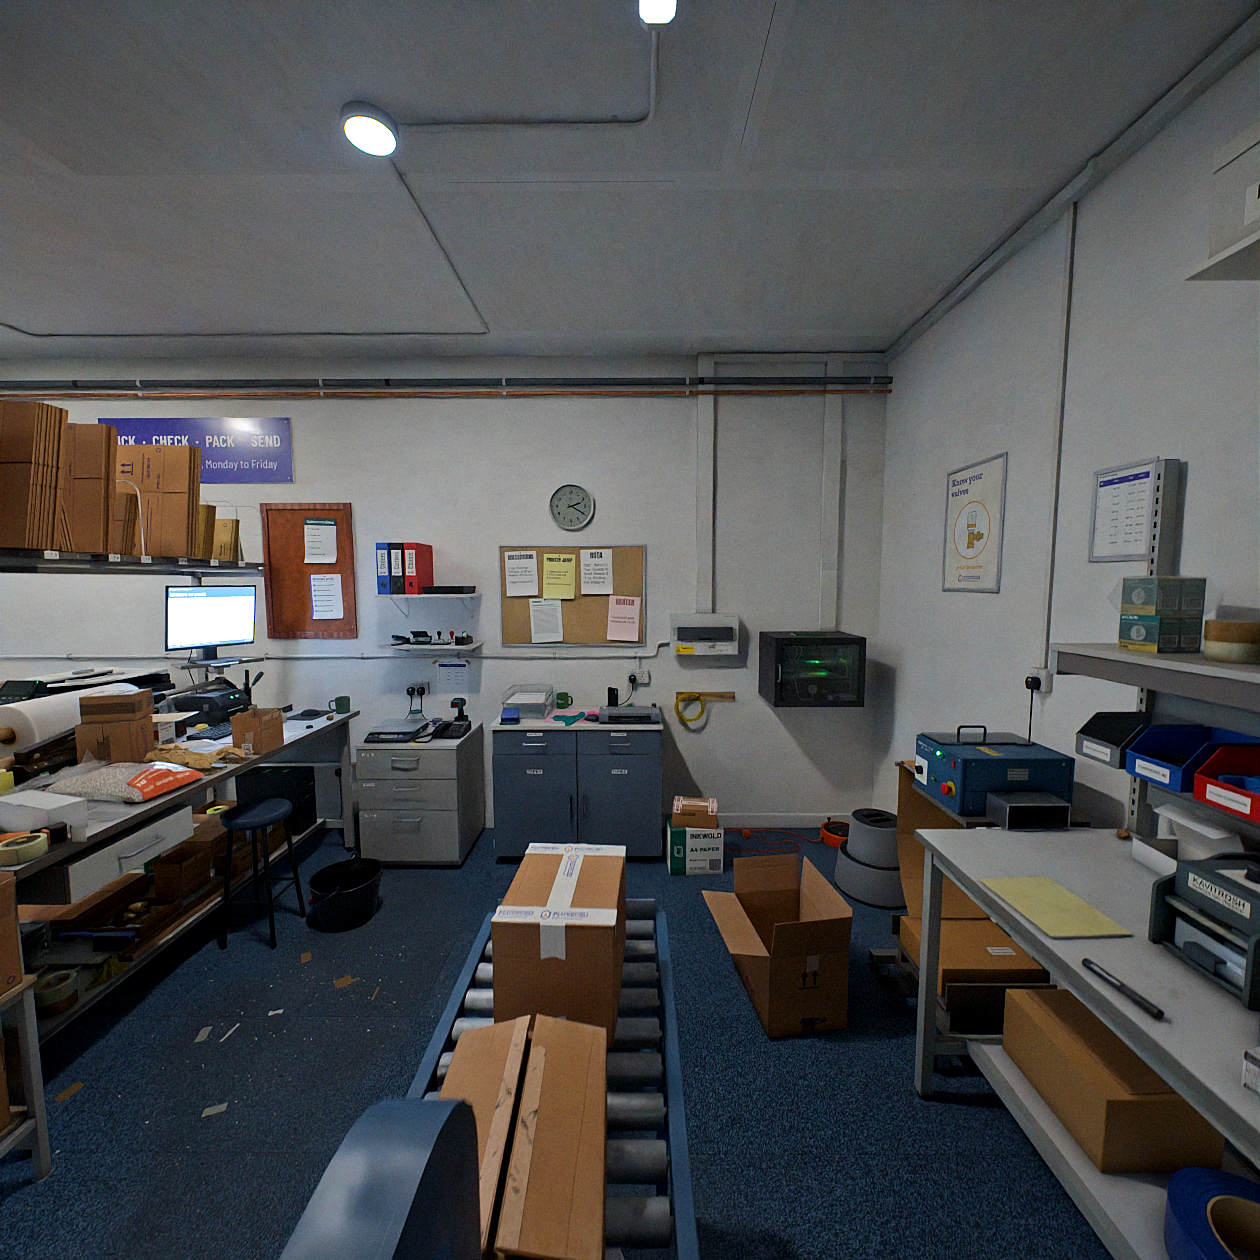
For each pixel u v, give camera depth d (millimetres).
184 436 3486
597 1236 592
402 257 2398
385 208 2084
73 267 2467
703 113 1665
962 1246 1362
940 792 1902
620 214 2122
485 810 3702
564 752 3134
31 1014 1489
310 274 2528
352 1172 325
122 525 2366
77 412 3489
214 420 3477
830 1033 2005
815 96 1608
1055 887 1371
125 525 2376
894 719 3366
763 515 3522
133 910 2375
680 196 2023
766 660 3394
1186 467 1584
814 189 1989
